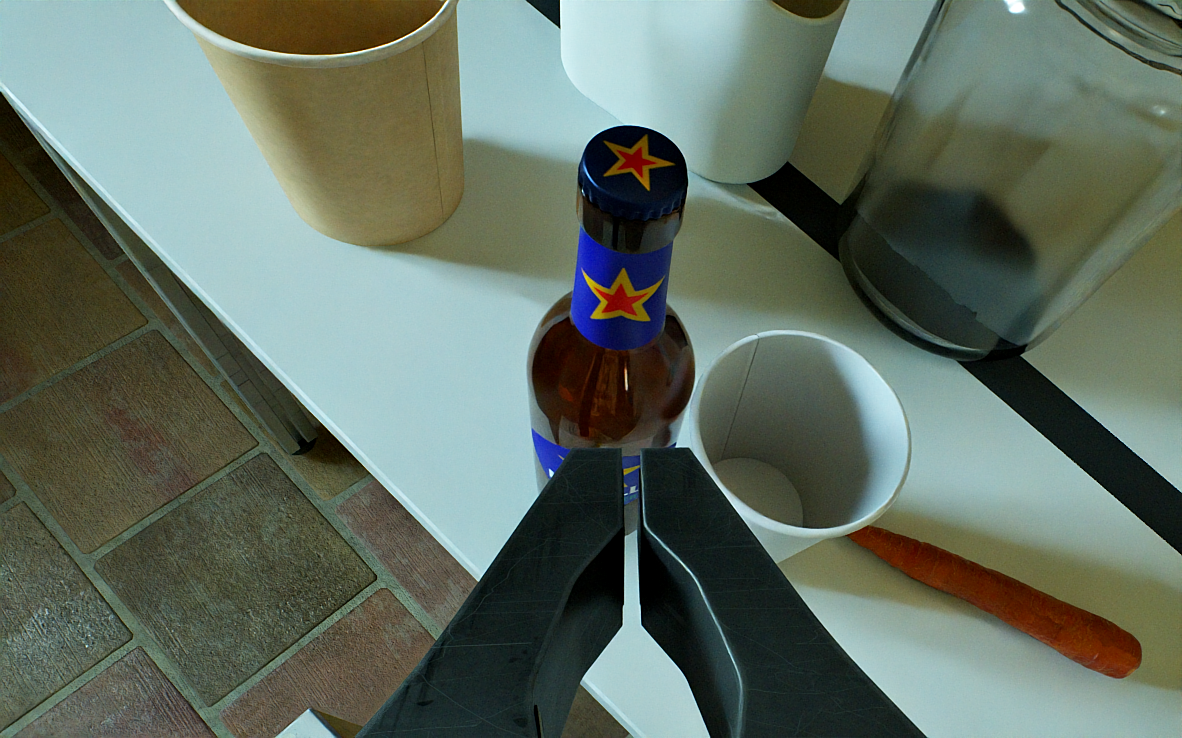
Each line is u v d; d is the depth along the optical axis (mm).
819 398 357
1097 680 410
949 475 441
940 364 471
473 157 461
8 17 434
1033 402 474
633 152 192
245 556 1038
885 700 105
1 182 1176
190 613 997
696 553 122
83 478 1034
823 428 369
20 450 1031
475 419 396
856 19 587
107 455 1052
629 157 191
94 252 1165
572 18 446
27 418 1049
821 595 397
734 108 428
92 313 1126
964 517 432
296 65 302
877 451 338
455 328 414
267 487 1080
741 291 462
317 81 314
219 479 1071
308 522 1073
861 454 351
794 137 474
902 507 427
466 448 389
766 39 387
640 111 466
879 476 331
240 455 1090
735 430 383
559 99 493
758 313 458
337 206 390
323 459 1113
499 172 460
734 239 477
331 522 1081
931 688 389
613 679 359
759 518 287
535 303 430
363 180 373
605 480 134
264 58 299
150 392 1098
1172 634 430
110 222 642
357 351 397
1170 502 466
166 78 439
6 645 939
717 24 386
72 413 1064
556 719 118
